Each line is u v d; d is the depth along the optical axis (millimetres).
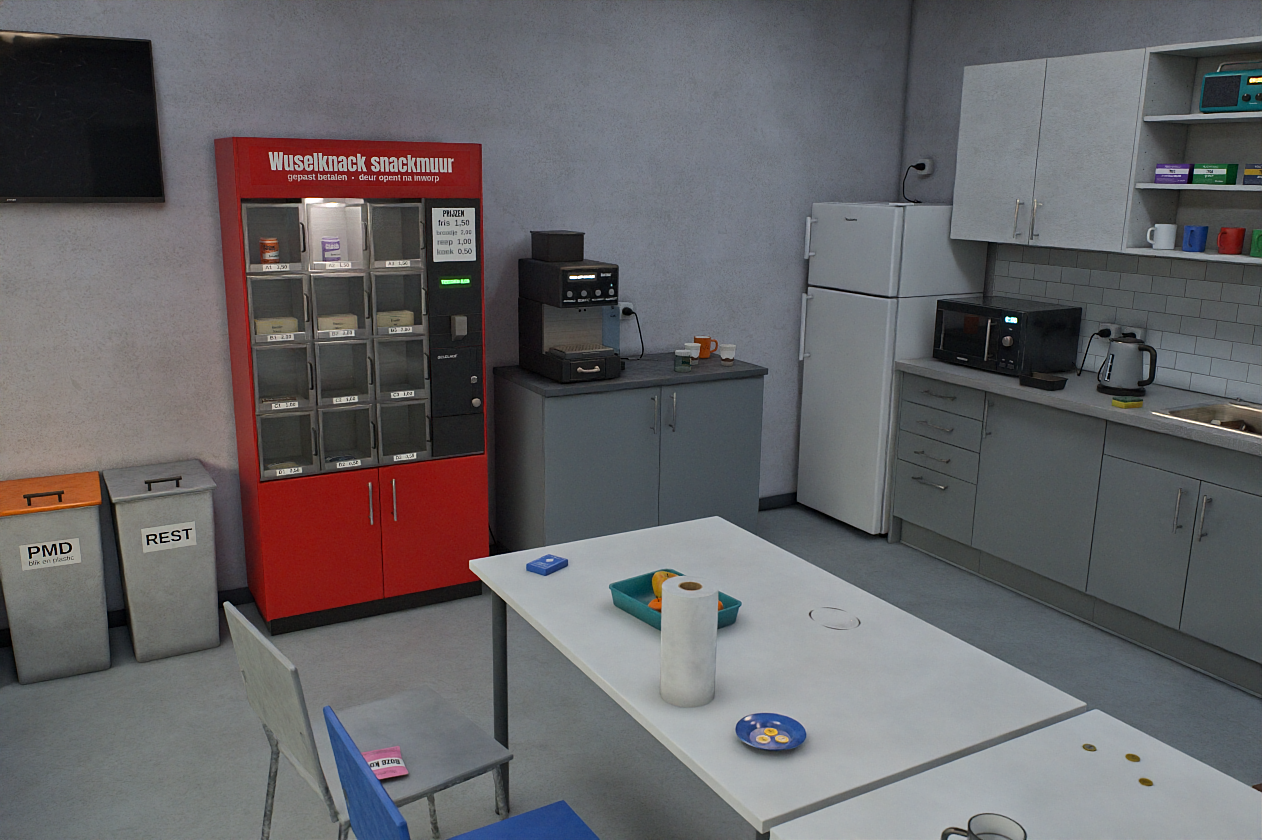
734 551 2860
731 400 4643
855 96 5301
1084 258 4627
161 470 3896
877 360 4922
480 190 3985
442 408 4092
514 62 4374
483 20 4272
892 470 5051
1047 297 4818
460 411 4132
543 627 2373
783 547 5004
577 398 4249
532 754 3200
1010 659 3878
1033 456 4276
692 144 4884
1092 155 4179
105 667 3689
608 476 4402
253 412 3734
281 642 3928
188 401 4008
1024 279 4919
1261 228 3926
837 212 5060
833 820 1676
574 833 2084
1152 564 3856
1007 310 4466
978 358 4630
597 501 4401
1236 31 3963
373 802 1653
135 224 3792
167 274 3879
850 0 5163
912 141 5458
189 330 3957
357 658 3809
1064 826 1669
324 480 3915
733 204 5068
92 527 3558
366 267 3829
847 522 5230
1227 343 4107
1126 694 3627
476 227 4007
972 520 4598
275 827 2828
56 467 3827
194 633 3823
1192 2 4099
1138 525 3890
